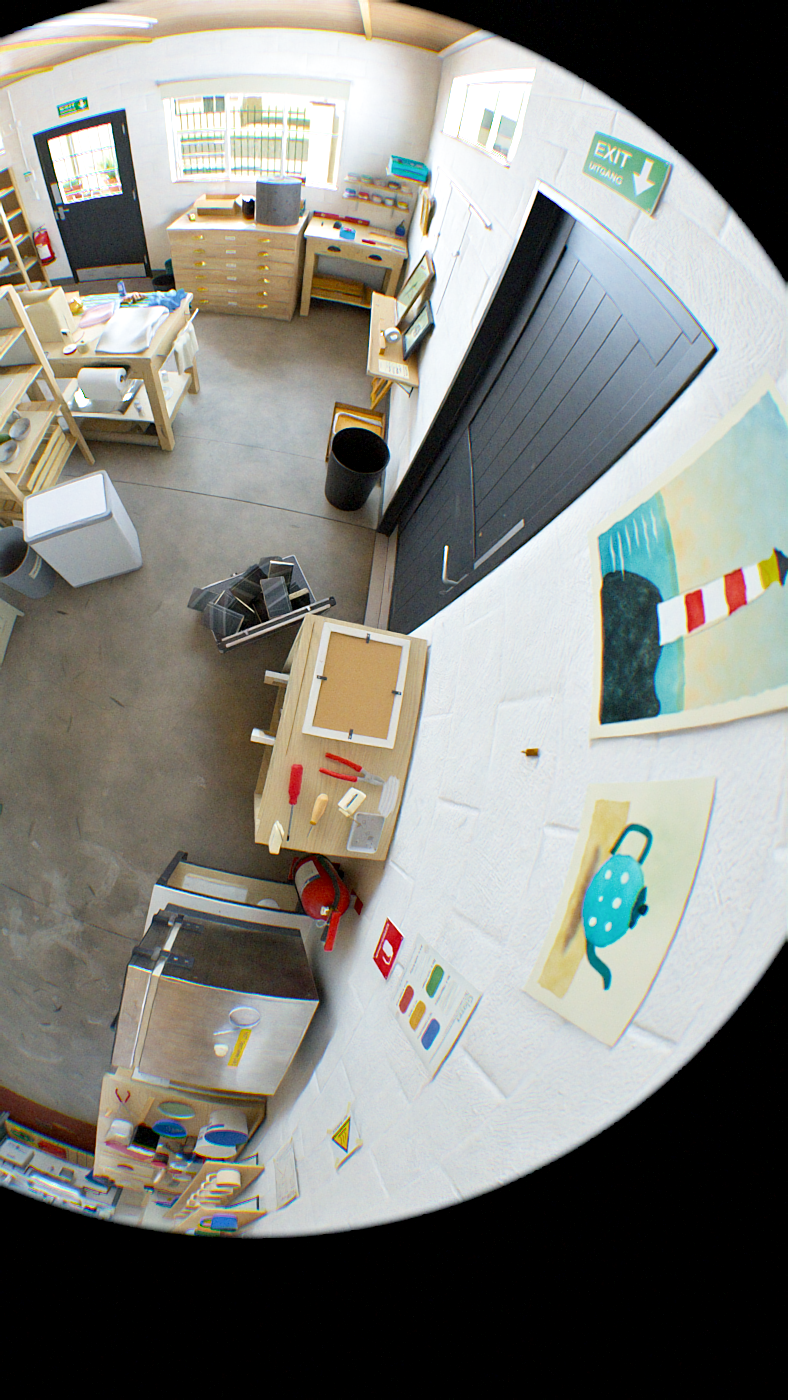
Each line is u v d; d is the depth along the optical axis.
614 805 0.309
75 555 1.910
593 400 0.535
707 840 0.150
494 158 0.517
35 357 1.560
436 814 0.798
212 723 2.039
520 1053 0.197
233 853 1.852
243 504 2.378
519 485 0.865
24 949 1.611
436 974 0.494
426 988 0.494
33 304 1.510
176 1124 0.633
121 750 1.995
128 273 3.115
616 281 0.350
